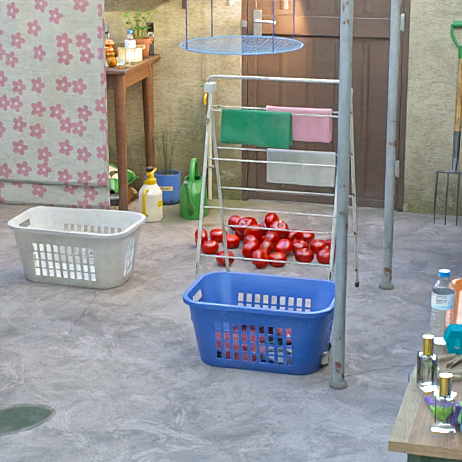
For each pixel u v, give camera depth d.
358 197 6.888
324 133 5.226
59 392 4.577
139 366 4.804
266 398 4.520
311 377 4.697
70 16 4.659
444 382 2.523
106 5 6.956
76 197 4.896
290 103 6.845
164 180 6.921
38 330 5.168
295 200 6.976
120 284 5.692
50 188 4.909
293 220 6.679
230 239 6.182
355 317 5.295
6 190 4.958
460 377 2.793
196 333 4.792
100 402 4.493
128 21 6.947
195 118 6.998
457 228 6.526
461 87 6.473
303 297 4.949
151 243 6.300
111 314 5.342
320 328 4.644
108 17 6.972
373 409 4.427
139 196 6.642
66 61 4.718
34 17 4.708
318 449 4.135
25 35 4.732
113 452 4.121
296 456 4.088
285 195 6.984
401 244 6.267
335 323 4.540
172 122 7.042
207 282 4.995
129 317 5.307
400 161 6.748
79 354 4.921
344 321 4.537
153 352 4.937
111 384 4.644
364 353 4.918
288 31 6.720
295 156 5.359
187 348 4.975
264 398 4.520
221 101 6.929
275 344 4.682
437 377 2.792
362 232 6.465
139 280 5.761
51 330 5.167
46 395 4.553
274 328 4.654
